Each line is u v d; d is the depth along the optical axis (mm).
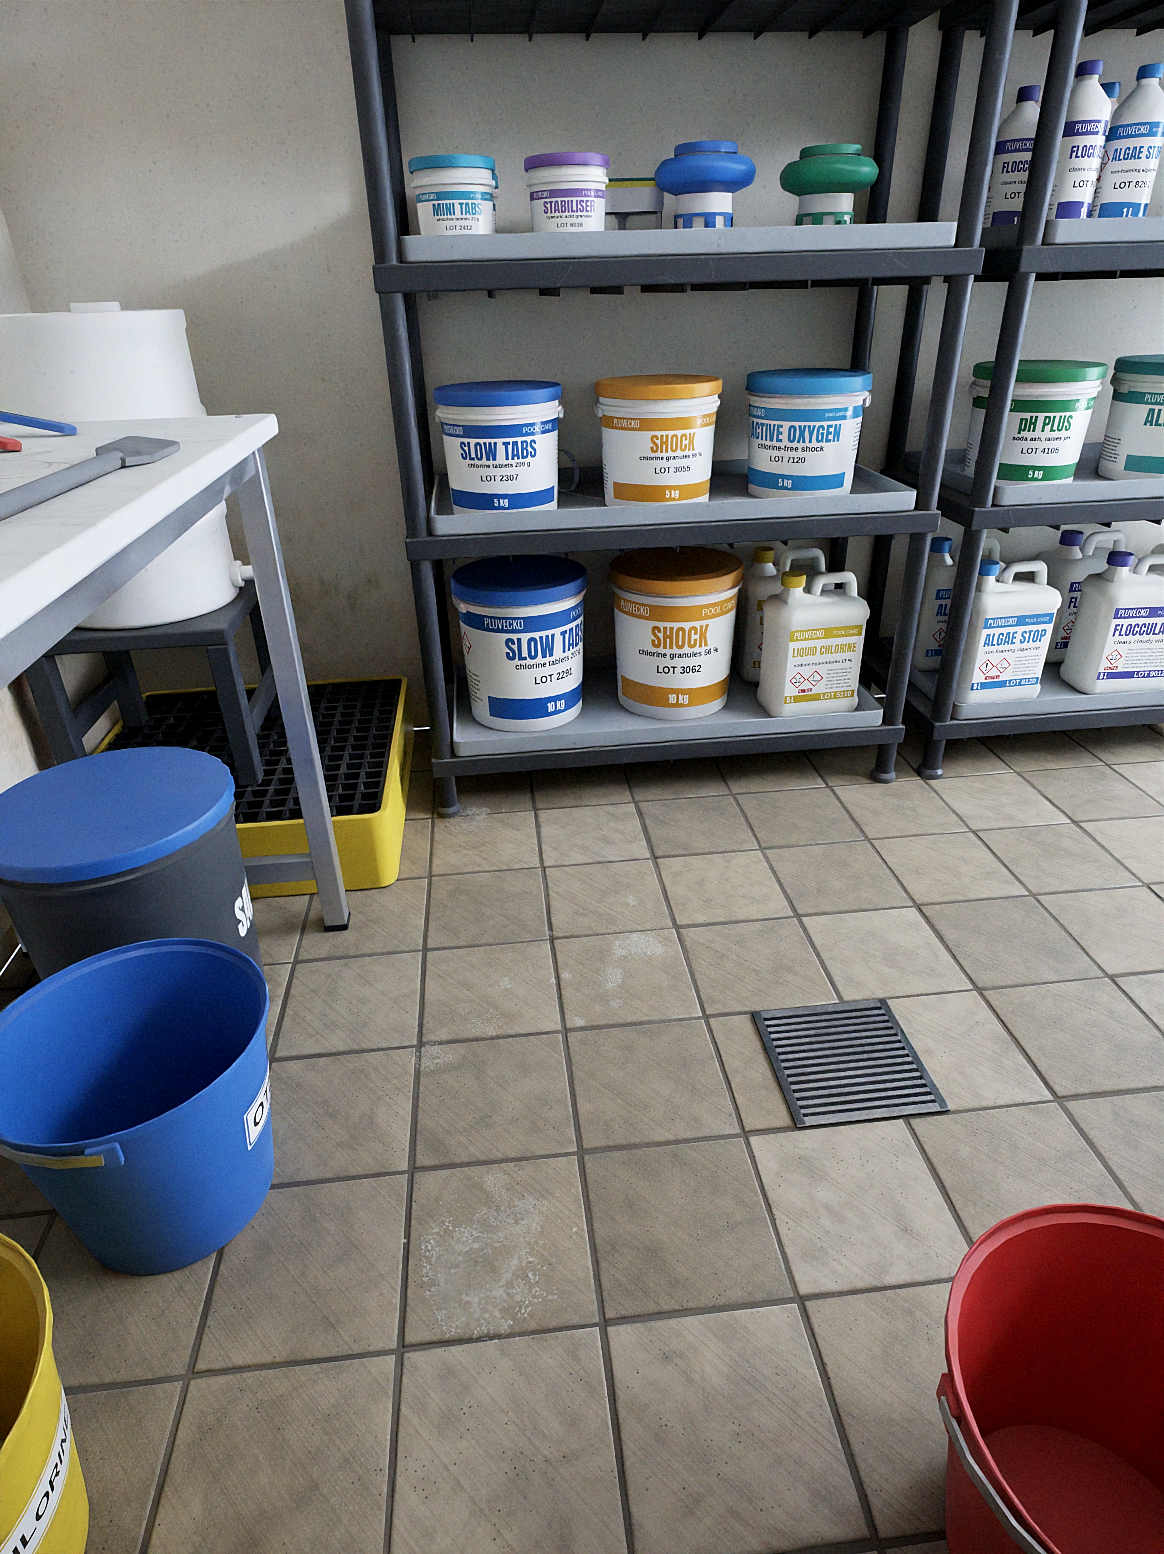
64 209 1602
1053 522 1631
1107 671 1867
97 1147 811
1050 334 1886
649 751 1767
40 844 1065
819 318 1823
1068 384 1588
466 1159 1083
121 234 1629
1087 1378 781
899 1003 1296
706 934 1448
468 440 1533
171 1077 1117
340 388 1789
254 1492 787
